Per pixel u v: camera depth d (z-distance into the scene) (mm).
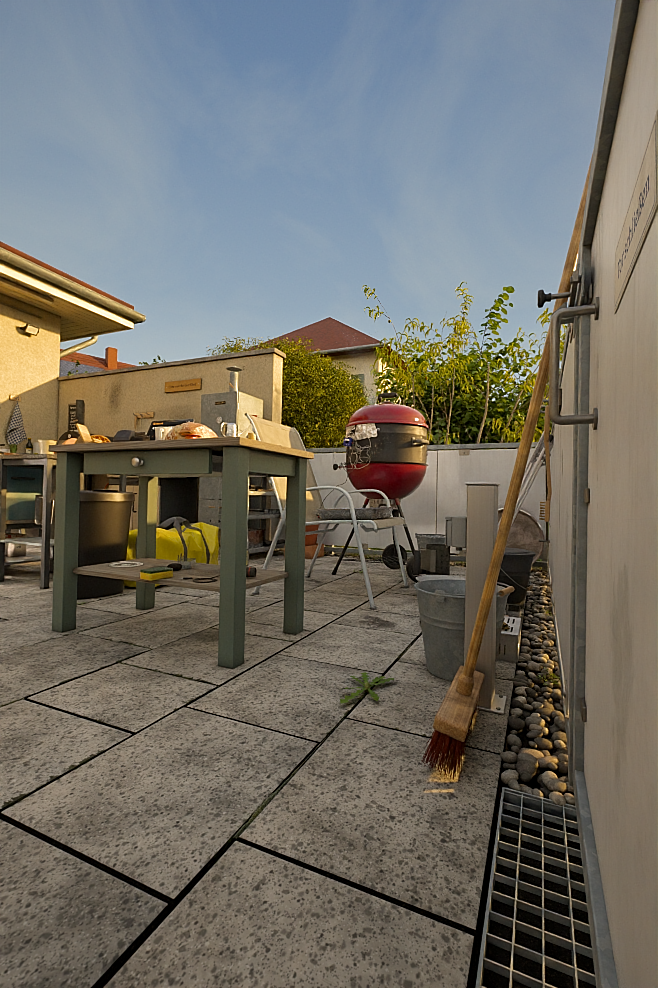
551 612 2237
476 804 807
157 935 556
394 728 1072
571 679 817
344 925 574
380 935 562
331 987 501
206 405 4301
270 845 703
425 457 3072
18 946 537
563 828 781
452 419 8439
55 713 1107
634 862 360
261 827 741
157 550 2601
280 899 609
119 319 6083
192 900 605
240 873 650
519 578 2244
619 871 423
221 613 1432
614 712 465
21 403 5549
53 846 691
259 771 890
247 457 1464
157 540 2605
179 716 1103
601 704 560
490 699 1164
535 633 1856
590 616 694
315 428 5327
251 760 927
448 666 1351
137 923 569
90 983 499
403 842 715
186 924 571
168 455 1560
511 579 2203
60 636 1701
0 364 5328
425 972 519
